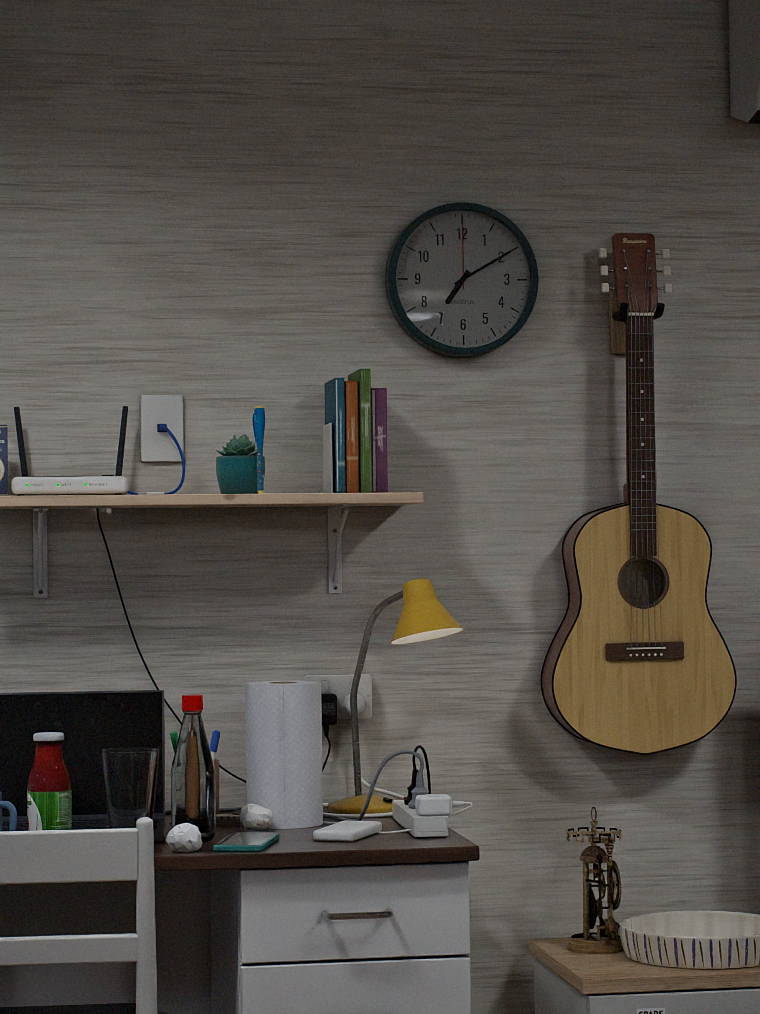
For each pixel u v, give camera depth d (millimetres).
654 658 3947
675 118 4083
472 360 4015
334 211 3981
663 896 4050
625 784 4043
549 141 4045
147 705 3719
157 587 3919
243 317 3952
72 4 3916
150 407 3912
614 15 4069
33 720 3697
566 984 3740
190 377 3935
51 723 3699
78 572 3898
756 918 3876
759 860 4079
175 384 3931
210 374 3941
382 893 3384
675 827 4056
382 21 4002
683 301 4078
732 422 4088
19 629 3880
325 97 3983
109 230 3918
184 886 3856
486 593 4010
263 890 3356
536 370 4033
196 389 3936
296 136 3973
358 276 3985
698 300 4083
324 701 3896
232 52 3958
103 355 3912
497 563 4014
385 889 3385
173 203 3937
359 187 3989
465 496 4008
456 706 3997
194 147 3944
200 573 3931
